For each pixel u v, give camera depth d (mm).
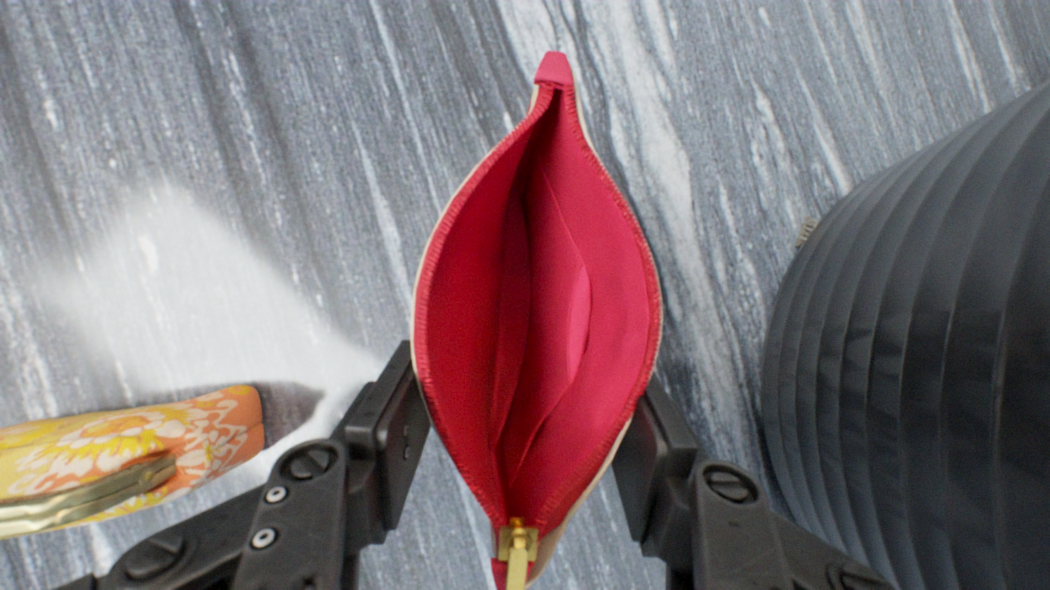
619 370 100
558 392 131
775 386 181
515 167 132
